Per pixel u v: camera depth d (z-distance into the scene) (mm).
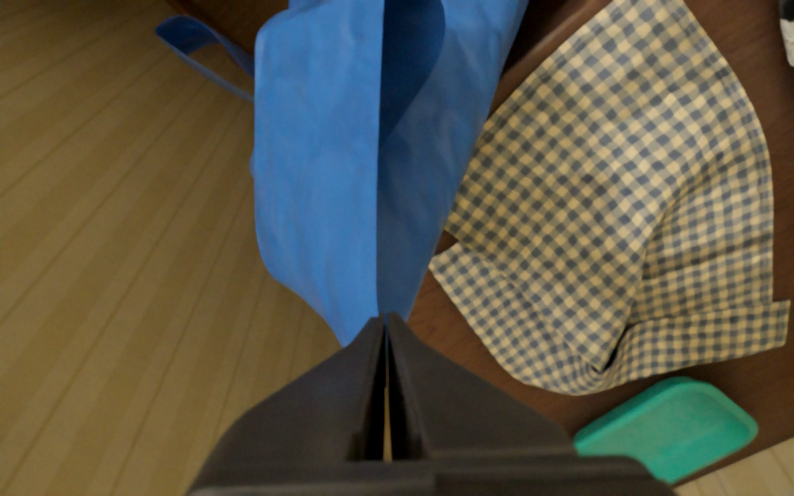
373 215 144
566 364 363
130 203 604
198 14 976
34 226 497
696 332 372
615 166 298
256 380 594
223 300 626
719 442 426
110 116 662
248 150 862
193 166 730
